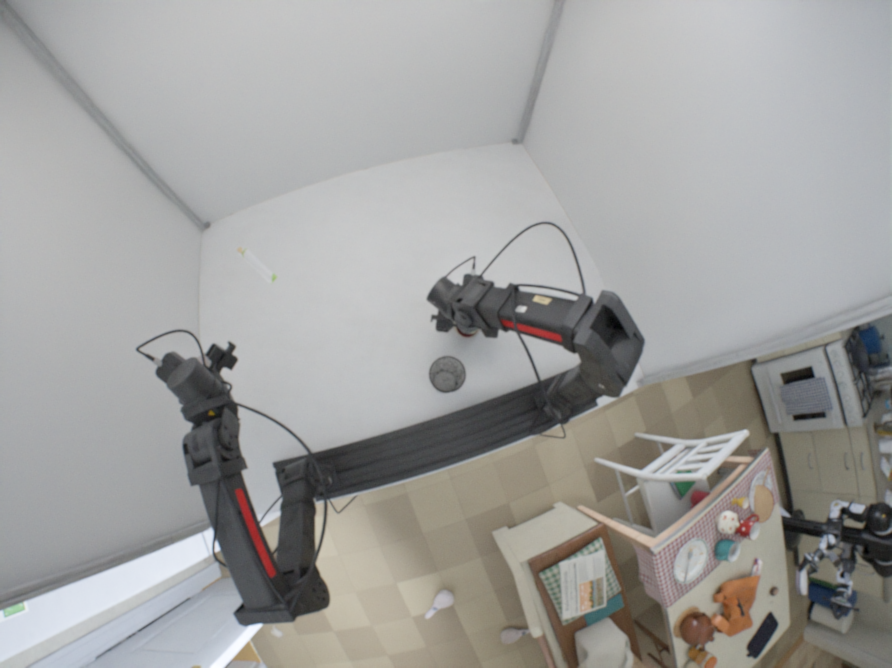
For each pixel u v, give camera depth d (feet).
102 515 0.875
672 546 2.475
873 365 2.783
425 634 3.970
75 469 0.823
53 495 0.635
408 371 2.504
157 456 1.506
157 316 1.916
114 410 1.249
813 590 3.400
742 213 1.223
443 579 4.370
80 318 1.108
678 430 5.312
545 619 3.040
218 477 0.926
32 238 0.755
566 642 2.835
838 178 0.609
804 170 0.763
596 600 2.918
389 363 2.517
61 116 0.823
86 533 0.726
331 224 2.907
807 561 1.721
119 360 1.402
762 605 2.031
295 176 2.867
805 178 0.774
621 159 2.037
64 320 0.978
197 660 1.466
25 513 0.458
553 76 2.310
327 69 1.895
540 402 2.289
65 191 0.975
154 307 1.894
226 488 0.907
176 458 1.693
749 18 0.617
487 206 3.048
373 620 4.017
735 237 1.325
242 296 2.635
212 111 1.762
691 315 1.862
